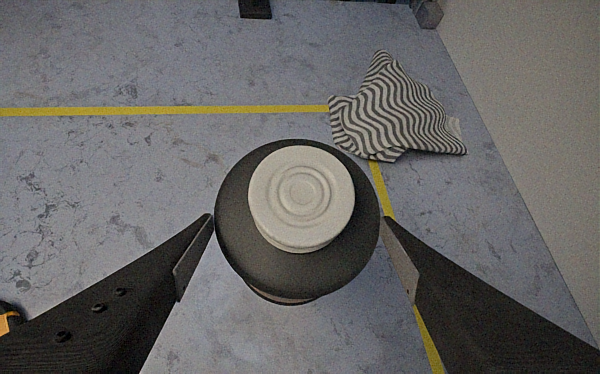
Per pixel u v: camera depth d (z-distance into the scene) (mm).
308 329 386
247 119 511
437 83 622
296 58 591
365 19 676
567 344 84
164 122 484
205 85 528
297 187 150
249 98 531
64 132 450
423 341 401
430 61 648
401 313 412
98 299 99
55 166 426
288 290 157
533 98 496
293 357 370
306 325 387
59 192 412
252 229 164
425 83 616
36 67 491
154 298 104
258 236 163
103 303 95
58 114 461
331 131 527
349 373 372
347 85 580
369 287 421
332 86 573
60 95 476
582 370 76
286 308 393
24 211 394
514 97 528
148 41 551
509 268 466
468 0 606
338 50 619
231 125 501
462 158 546
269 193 149
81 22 547
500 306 99
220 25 598
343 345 384
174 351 354
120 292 101
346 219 146
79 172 428
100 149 447
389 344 393
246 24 610
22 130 442
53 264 373
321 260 161
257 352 366
